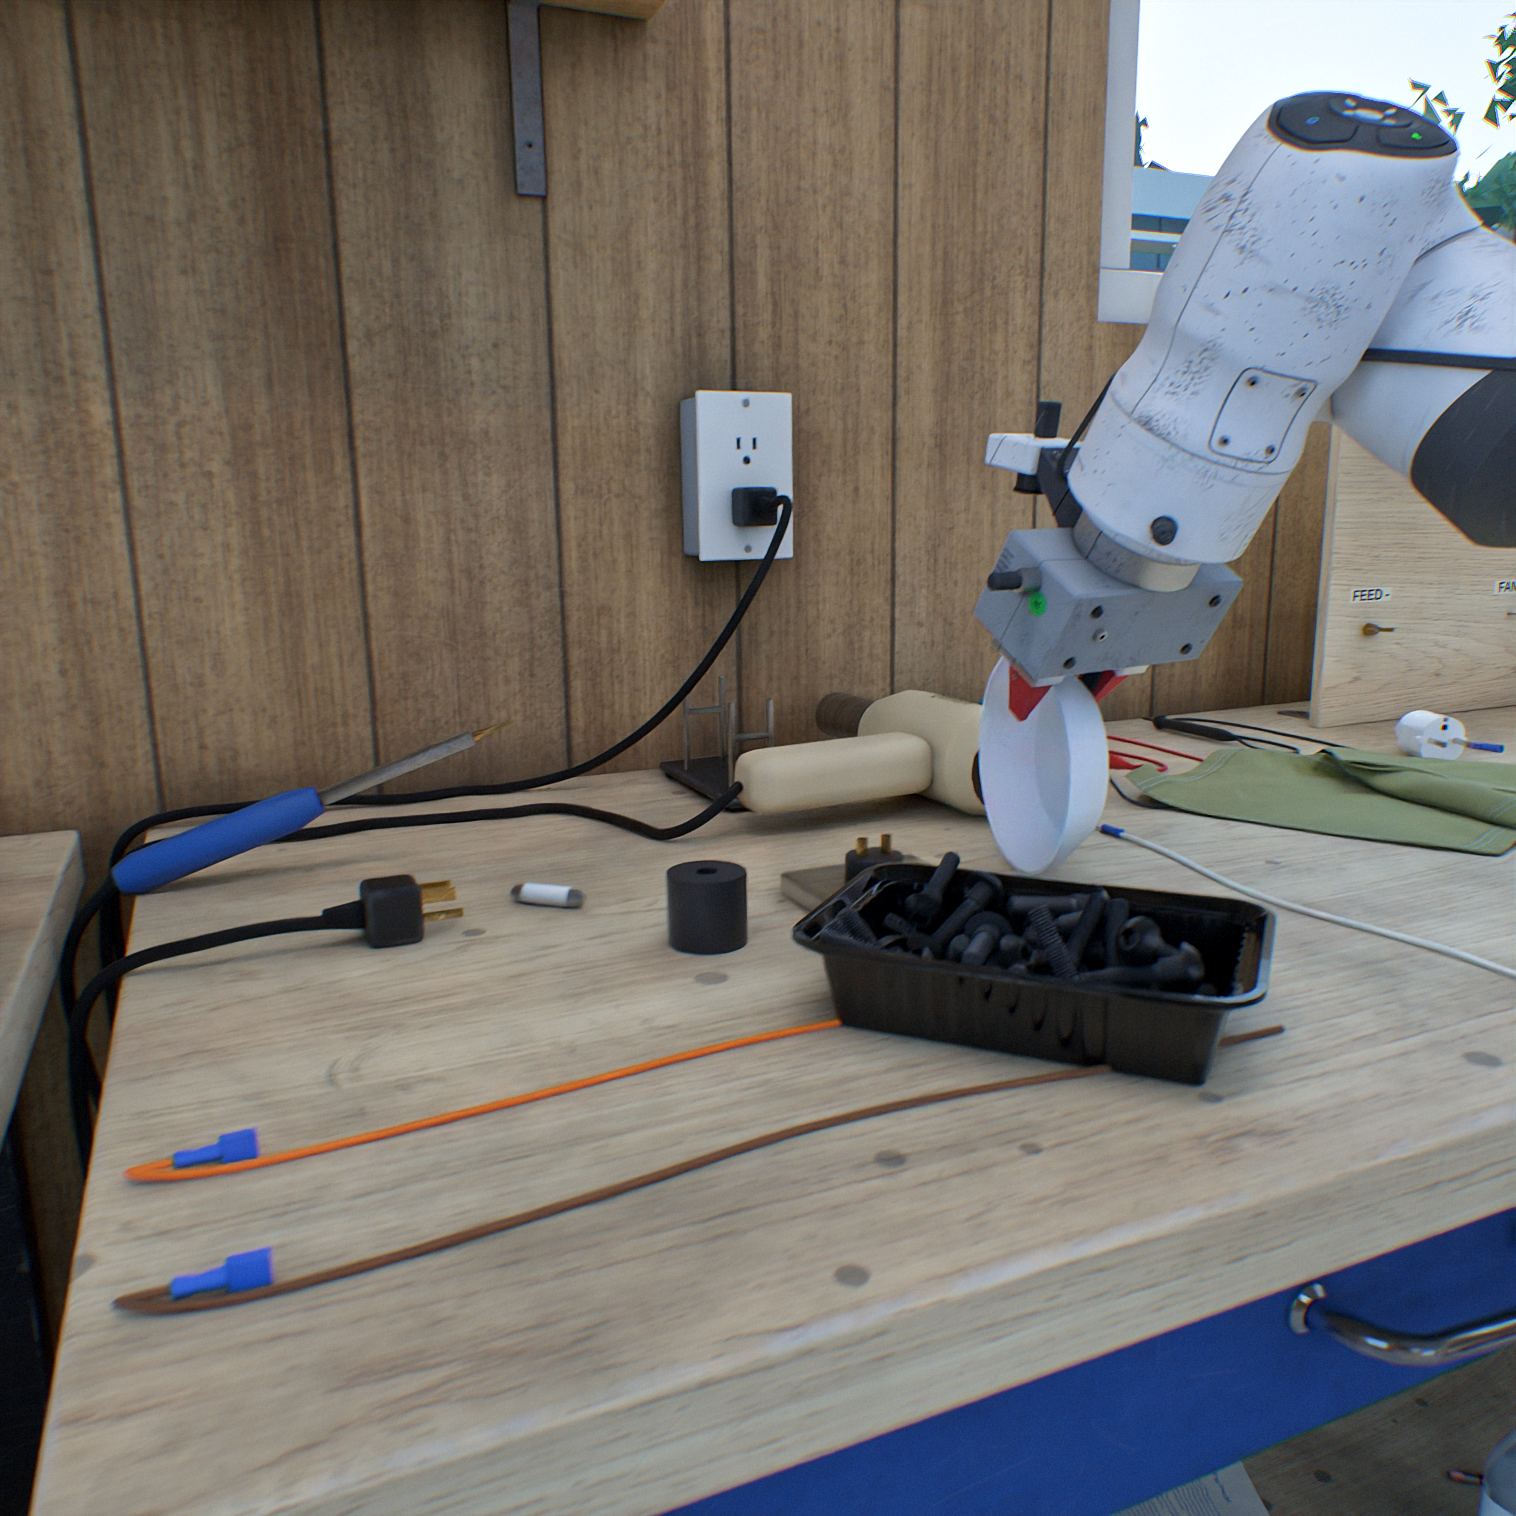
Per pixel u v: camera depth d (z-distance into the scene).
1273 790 0.833
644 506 0.918
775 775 0.739
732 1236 0.342
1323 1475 1.094
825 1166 0.378
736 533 0.904
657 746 0.957
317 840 0.761
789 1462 0.307
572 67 0.841
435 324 0.835
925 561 1.026
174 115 0.752
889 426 0.989
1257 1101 0.415
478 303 0.844
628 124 0.863
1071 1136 0.394
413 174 0.813
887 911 0.543
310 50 0.776
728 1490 0.370
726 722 0.978
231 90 0.762
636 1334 0.302
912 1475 0.400
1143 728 1.093
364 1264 0.328
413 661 0.870
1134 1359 0.433
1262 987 0.412
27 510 0.758
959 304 0.995
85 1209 0.362
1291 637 1.211
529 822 0.797
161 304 0.768
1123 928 0.454
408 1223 0.351
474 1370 0.291
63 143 0.732
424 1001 0.509
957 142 0.969
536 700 0.911
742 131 0.897
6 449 0.748
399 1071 0.446
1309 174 0.451
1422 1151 0.389
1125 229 1.064
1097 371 1.061
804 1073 0.440
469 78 0.816
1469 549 1.115
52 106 0.727
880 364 0.976
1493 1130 0.402
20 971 0.552
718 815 0.808
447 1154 0.388
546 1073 0.443
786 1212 0.354
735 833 0.763
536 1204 0.360
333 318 0.809
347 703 0.857
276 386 0.802
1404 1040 0.460
